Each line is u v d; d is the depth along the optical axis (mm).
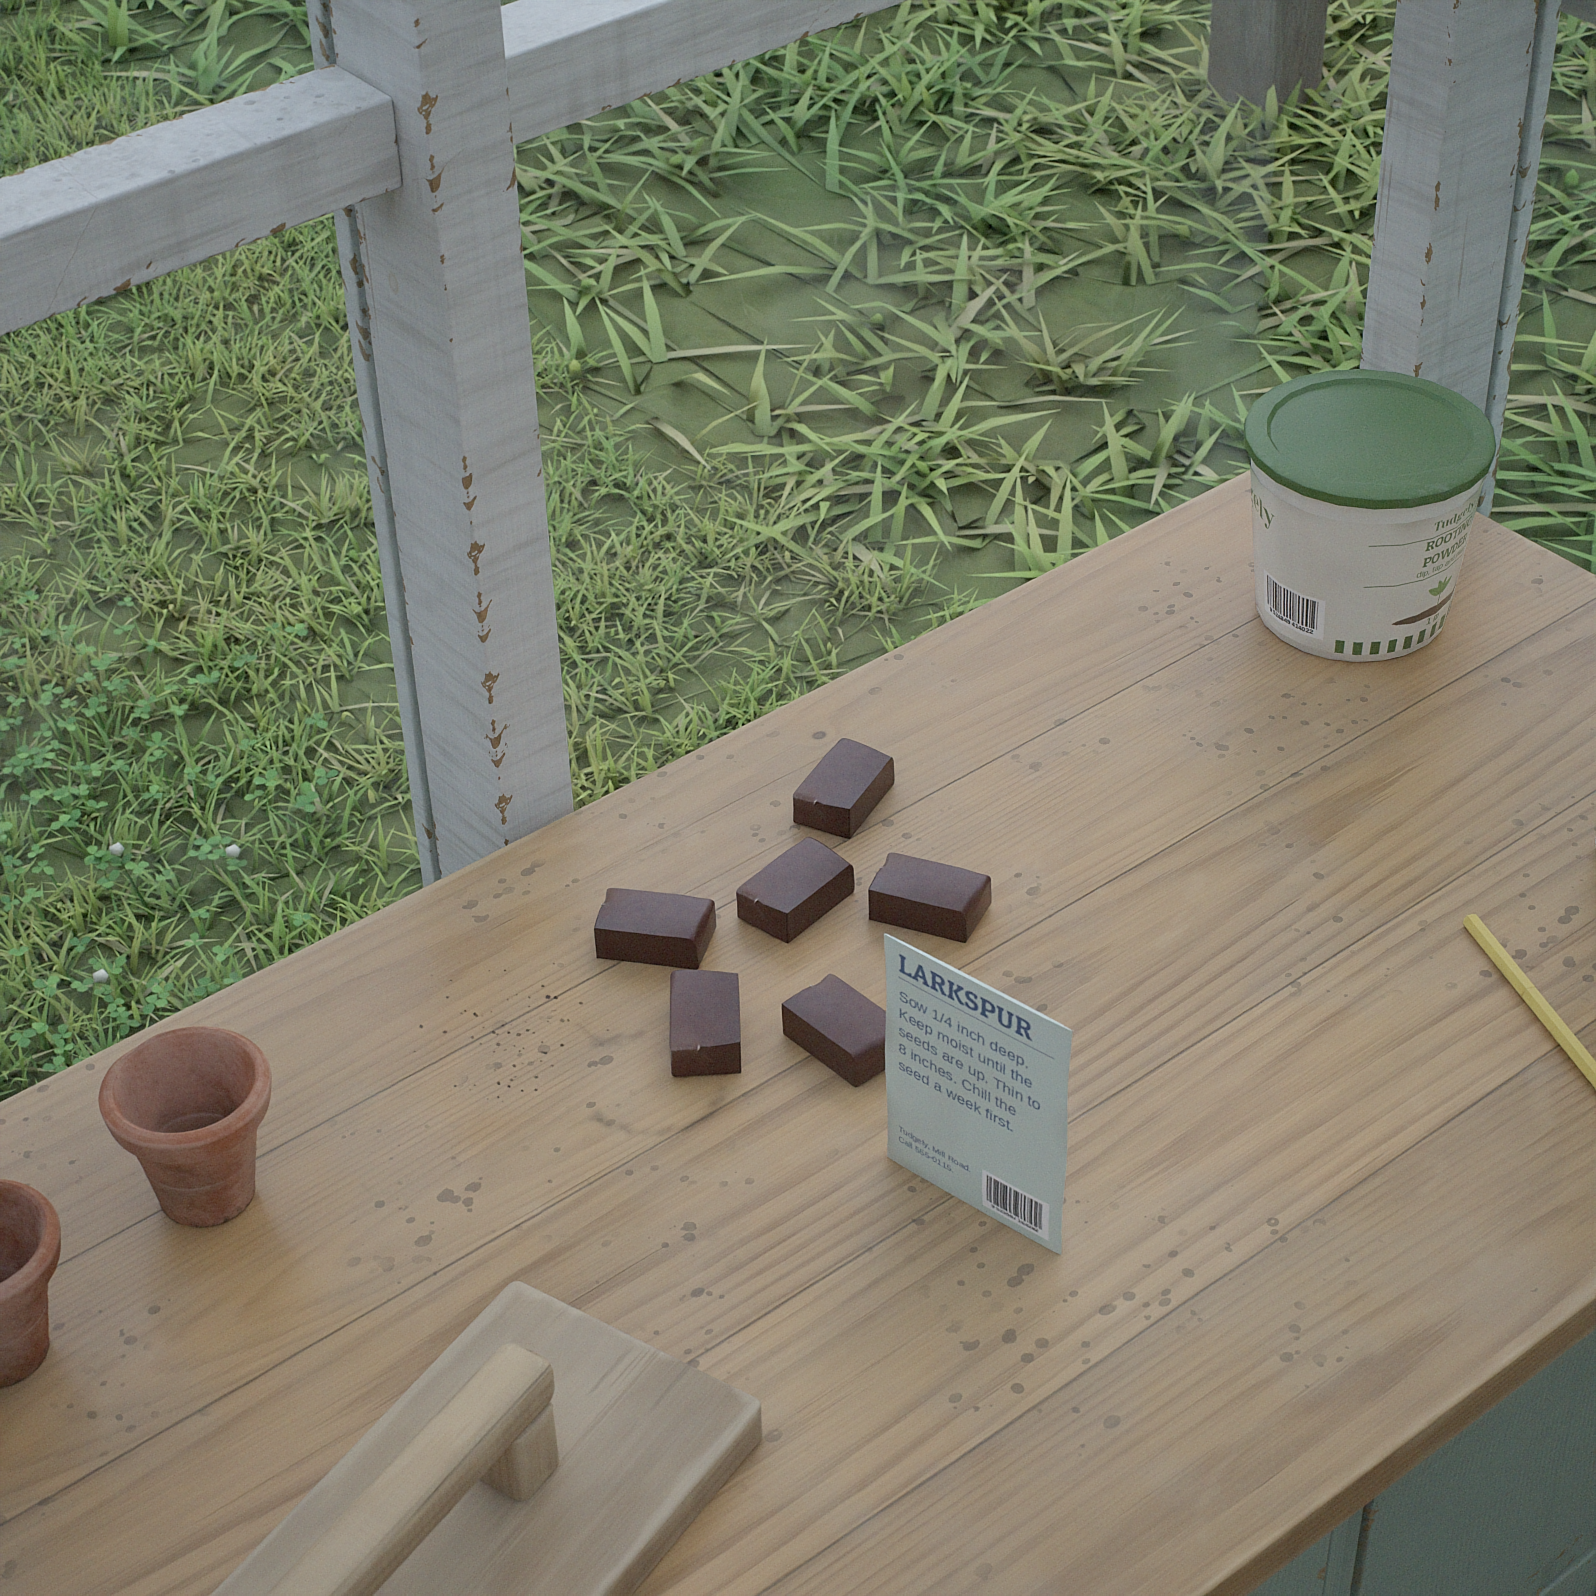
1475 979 1228
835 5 1251
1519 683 1386
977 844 1305
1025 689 1393
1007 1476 1034
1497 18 1449
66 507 3285
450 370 1186
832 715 1381
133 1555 1018
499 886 1291
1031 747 1358
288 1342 1091
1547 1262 1105
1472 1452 1135
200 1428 1061
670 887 1288
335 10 1138
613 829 1320
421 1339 1091
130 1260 1125
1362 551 1354
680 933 1237
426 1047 1213
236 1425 1061
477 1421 973
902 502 3166
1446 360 1562
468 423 1202
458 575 1258
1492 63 1464
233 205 1107
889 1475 1036
